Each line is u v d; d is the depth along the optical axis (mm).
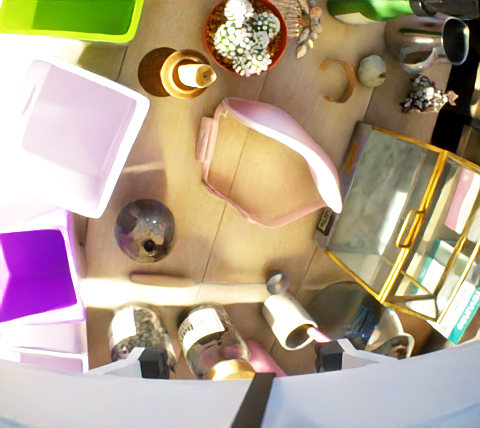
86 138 359
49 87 322
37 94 317
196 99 402
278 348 622
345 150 505
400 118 522
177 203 443
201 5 359
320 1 403
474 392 67
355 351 128
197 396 87
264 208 492
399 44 435
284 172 482
